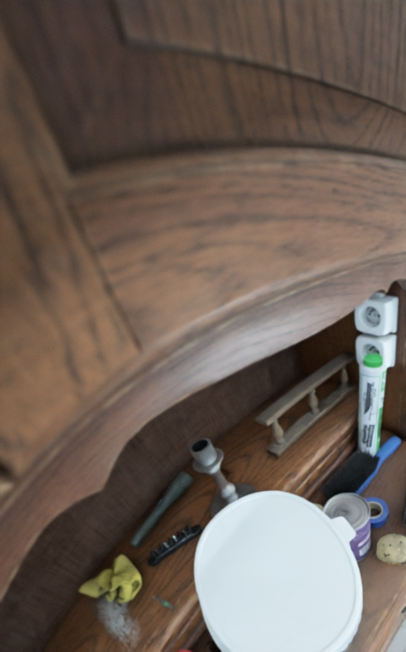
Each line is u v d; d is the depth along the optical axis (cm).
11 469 7.6
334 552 35.6
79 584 41.3
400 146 12.6
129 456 41.0
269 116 6.4
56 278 5.4
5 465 7.3
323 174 10.3
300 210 11.3
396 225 17.9
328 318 26.8
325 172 10.3
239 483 50.6
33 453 8.1
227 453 55.2
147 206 6.0
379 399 52.8
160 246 7.6
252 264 11.8
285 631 31.4
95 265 6.2
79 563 40.0
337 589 33.6
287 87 5.5
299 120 7.3
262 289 13.5
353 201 13.3
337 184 11.5
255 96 5.2
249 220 9.7
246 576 34.2
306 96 6.3
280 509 38.4
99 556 43.5
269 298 16.2
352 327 51.1
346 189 12.2
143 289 8.4
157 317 9.8
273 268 13.0
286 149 8.2
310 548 35.8
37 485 12.0
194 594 42.3
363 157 11.2
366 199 13.9
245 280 12.2
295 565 34.9
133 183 5.0
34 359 6.4
